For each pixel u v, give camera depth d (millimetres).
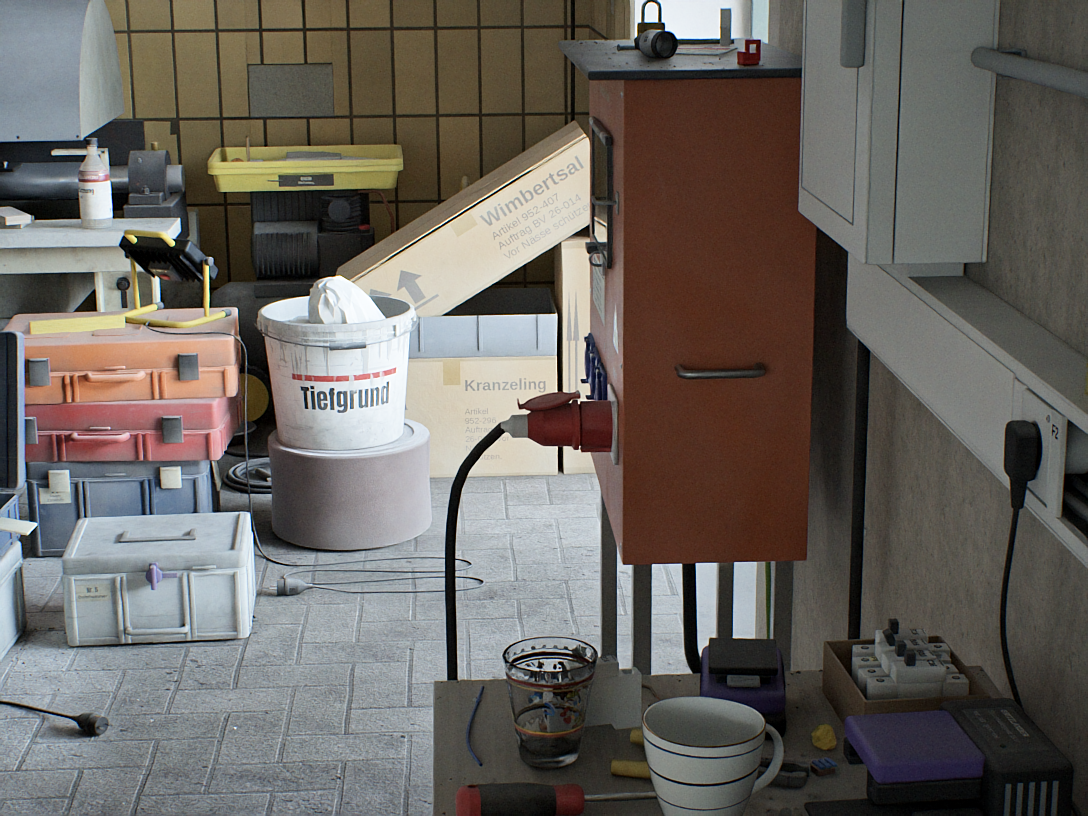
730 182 2332
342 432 4742
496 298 5707
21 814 3411
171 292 6309
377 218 6627
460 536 4917
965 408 1688
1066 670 1621
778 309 2376
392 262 5279
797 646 2882
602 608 3001
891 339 1962
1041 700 1692
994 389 1597
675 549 2449
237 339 4708
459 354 5343
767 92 2306
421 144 6569
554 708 1564
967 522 1921
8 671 4060
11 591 4177
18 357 4245
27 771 3583
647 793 1523
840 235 1925
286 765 3598
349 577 4619
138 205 5775
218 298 5984
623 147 2318
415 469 4837
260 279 6032
